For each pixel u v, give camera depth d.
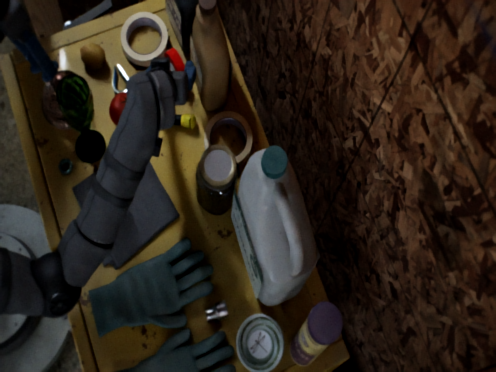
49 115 1.313
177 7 1.285
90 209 1.073
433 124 0.946
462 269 0.990
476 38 0.787
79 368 2.062
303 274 1.098
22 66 1.359
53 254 1.110
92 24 1.407
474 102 0.830
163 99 1.023
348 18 1.119
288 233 1.030
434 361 1.195
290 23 1.409
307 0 1.275
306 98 1.452
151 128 1.033
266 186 1.054
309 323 1.011
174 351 1.195
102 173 1.060
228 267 1.269
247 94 1.392
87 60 1.340
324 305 1.022
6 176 2.235
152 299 1.217
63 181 1.290
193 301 1.241
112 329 1.201
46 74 1.218
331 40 1.219
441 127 0.927
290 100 1.569
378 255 1.310
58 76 1.261
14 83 1.349
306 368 1.223
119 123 1.049
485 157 0.842
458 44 0.827
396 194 1.141
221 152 1.205
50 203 1.278
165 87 1.027
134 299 1.213
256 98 1.873
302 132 1.552
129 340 1.206
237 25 1.839
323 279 1.752
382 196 1.203
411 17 0.918
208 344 1.199
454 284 1.029
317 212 1.625
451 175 0.939
